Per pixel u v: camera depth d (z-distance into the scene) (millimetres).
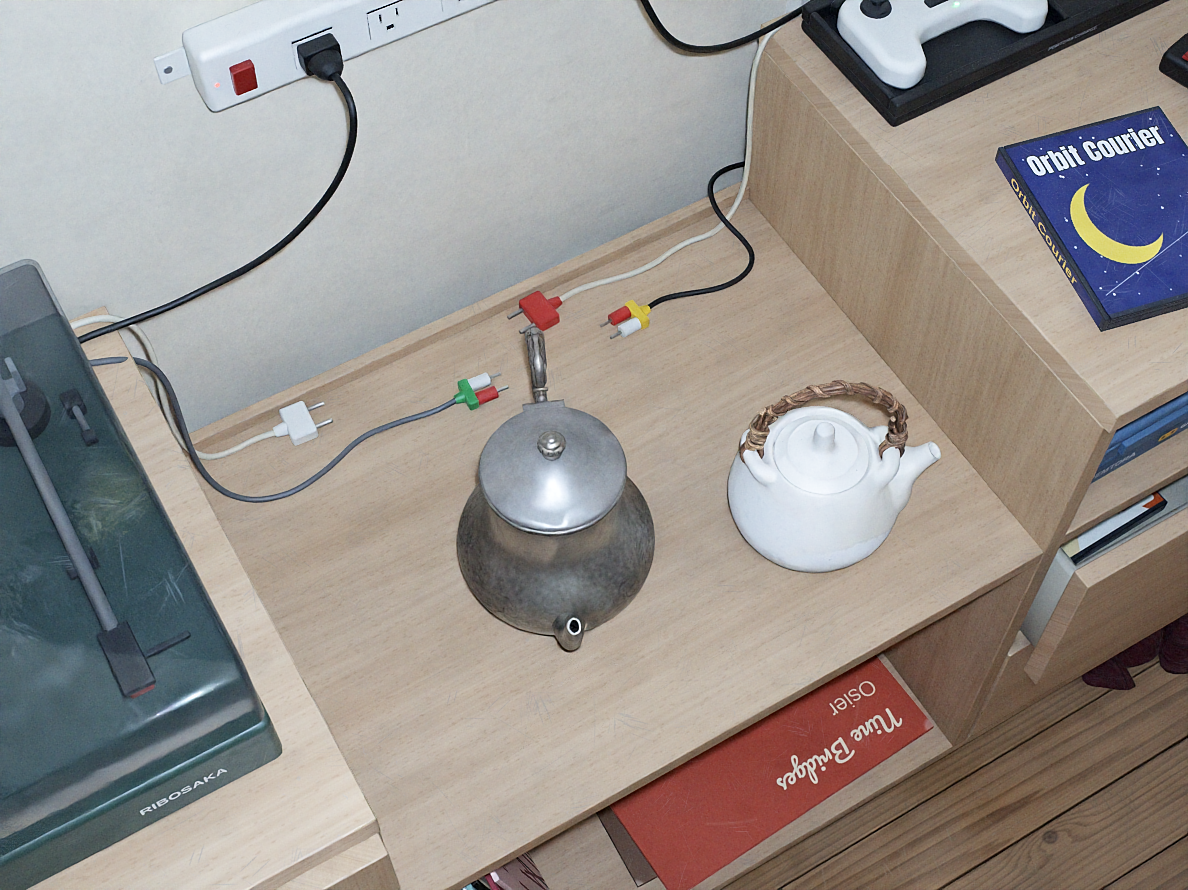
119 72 1085
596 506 1120
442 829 1166
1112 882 1679
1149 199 1198
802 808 1579
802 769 1600
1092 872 1676
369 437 1345
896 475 1216
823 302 1418
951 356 1280
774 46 1314
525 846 1164
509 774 1188
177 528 1070
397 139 1274
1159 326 1154
